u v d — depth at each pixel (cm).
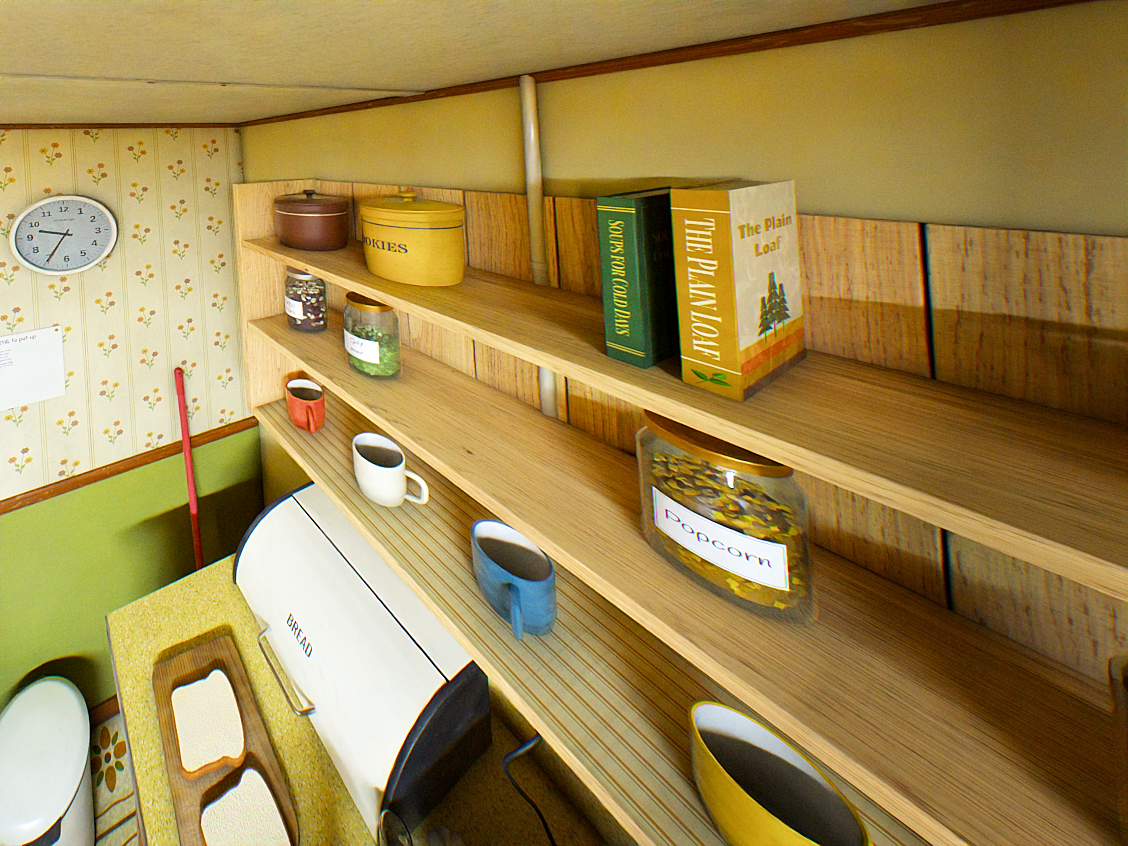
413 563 55.5
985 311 30.1
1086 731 25.2
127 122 114.9
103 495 113.7
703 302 31.3
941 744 24.9
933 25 31.9
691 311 31.9
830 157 36.3
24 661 104.7
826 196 36.6
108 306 115.7
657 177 46.3
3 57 37.2
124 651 74.8
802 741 25.9
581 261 52.1
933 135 32.1
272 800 55.7
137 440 117.9
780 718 26.7
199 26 30.1
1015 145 29.5
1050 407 28.4
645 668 43.7
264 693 68.3
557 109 54.6
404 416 56.8
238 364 131.6
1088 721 25.6
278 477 124.8
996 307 29.8
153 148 122.4
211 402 127.5
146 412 119.2
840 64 35.6
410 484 68.5
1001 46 29.7
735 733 35.7
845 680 27.9
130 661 73.3
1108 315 26.7
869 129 34.5
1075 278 27.5
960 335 31.0
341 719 60.5
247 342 90.5
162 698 67.2
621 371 34.4
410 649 63.6
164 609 81.5
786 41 37.5
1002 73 29.7
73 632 109.6
